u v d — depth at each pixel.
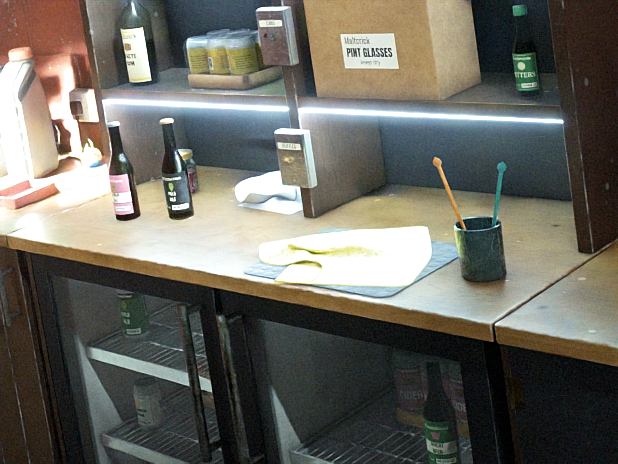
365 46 2.577
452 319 2.112
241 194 2.972
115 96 3.172
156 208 3.051
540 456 2.069
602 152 2.302
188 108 3.372
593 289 2.123
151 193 3.193
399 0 2.494
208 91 2.968
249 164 3.247
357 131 2.862
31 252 3.037
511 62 2.622
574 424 2.008
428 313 2.147
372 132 2.897
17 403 3.211
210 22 3.244
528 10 2.568
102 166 3.562
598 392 1.964
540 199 2.632
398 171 2.898
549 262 2.276
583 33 2.263
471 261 2.238
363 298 2.256
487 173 2.721
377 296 2.247
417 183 2.865
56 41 3.754
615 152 2.334
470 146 2.739
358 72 2.604
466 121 2.733
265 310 2.484
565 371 2.000
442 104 2.451
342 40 2.616
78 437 3.061
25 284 3.091
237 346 2.566
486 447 2.155
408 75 2.516
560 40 2.237
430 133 2.810
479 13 2.654
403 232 2.566
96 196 3.255
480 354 2.123
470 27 2.550
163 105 3.350
